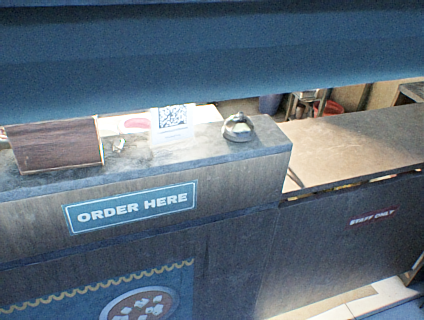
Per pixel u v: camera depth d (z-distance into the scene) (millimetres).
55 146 698
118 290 997
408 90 1641
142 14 443
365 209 1258
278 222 1115
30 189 692
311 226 1200
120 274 956
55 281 882
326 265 1429
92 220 798
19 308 897
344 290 1665
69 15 415
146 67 487
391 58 639
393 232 1458
